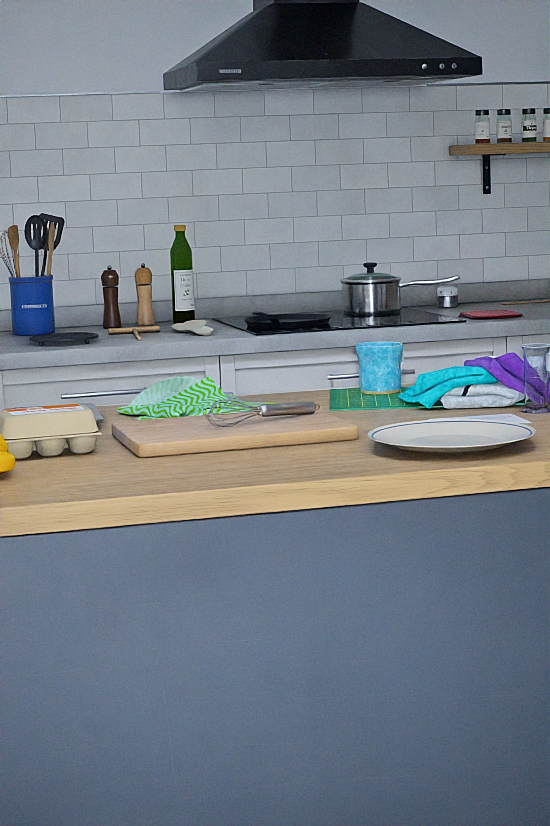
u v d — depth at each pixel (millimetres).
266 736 2639
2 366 4131
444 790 2733
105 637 2549
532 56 5042
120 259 4792
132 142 4756
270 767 2648
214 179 4832
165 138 4779
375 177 4956
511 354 2969
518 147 4885
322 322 4492
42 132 4687
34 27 4650
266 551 2598
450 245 5046
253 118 4837
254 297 4896
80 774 2568
